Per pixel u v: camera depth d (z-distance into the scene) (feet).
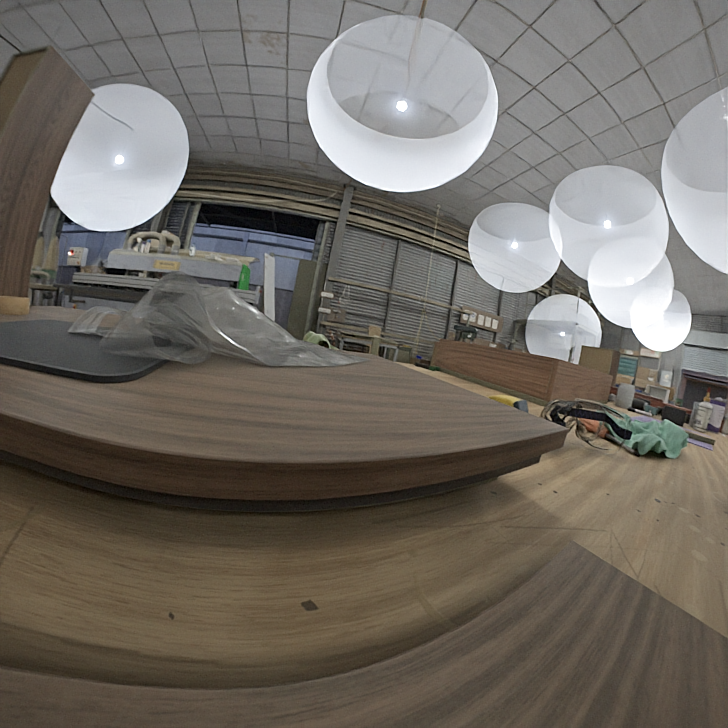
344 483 0.283
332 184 16.770
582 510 0.486
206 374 0.493
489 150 9.826
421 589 0.292
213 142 11.050
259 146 12.050
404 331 20.839
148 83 4.782
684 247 7.954
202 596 0.198
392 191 16.660
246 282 11.920
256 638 0.166
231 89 6.877
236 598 0.217
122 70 3.393
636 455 0.867
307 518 0.431
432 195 16.086
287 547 0.344
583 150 6.893
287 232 23.340
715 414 1.456
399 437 0.375
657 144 3.858
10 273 1.540
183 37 3.180
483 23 3.056
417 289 20.646
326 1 2.955
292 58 5.543
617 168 6.616
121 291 7.783
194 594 0.195
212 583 0.226
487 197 14.388
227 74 5.853
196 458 0.210
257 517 0.397
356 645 0.186
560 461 0.836
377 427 0.403
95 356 0.347
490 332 23.323
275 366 0.739
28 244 1.793
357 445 0.324
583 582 0.210
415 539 0.414
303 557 0.330
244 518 0.383
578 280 22.784
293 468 0.254
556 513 0.490
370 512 0.486
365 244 18.931
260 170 15.019
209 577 0.234
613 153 5.944
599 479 0.659
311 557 0.334
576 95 4.318
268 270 16.178
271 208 16.041
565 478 0.686
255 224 21.842
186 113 7.818
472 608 0.248
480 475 0.455
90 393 0.232
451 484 0.422
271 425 0.329
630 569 0.230
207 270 10.130
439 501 0.554
